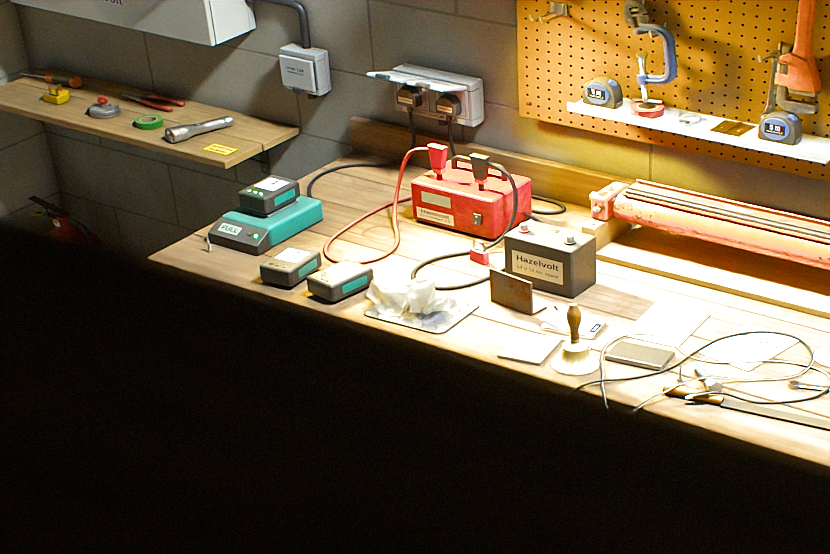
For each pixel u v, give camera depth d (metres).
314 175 3.934
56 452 0.173
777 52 3.224
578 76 3.543
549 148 3.728
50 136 4.731
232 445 0.173
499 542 0.157
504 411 0.176
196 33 3.946
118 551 0.158
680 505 0.161
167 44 4.247
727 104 3.374
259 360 0.187
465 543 0.157
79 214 4.859
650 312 3.309
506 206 3.584
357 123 3.983
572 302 3.363
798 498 0.161
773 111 3.295
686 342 3.209
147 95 4.327
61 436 0.176
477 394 0.179
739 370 3.115
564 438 0.171
